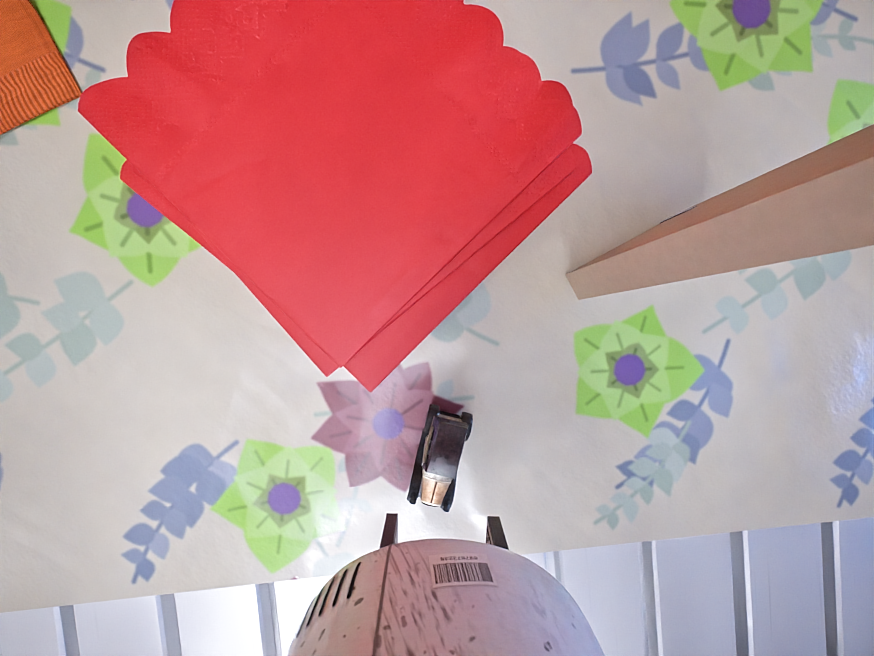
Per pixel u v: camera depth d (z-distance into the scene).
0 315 0.171
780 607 0.192
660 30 0.176
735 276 0.183
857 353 0.187
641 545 0.201
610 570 0.188
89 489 0.176
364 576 0.075
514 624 0.062
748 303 0.183
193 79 0.142
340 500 0.181
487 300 0.179
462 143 0.150
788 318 0.184
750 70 0.178
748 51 0.178
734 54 0.177
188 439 0.177
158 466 0.177
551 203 0.165
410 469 0.181
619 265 0.133
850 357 0.187
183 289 0.174
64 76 0.166
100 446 0.176
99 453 0.176
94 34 0.167
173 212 0.169
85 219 0.171
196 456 0.177
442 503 0.165
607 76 0.176
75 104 0.168
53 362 0.173
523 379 0.181
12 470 0.175
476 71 0.147
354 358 0.166
